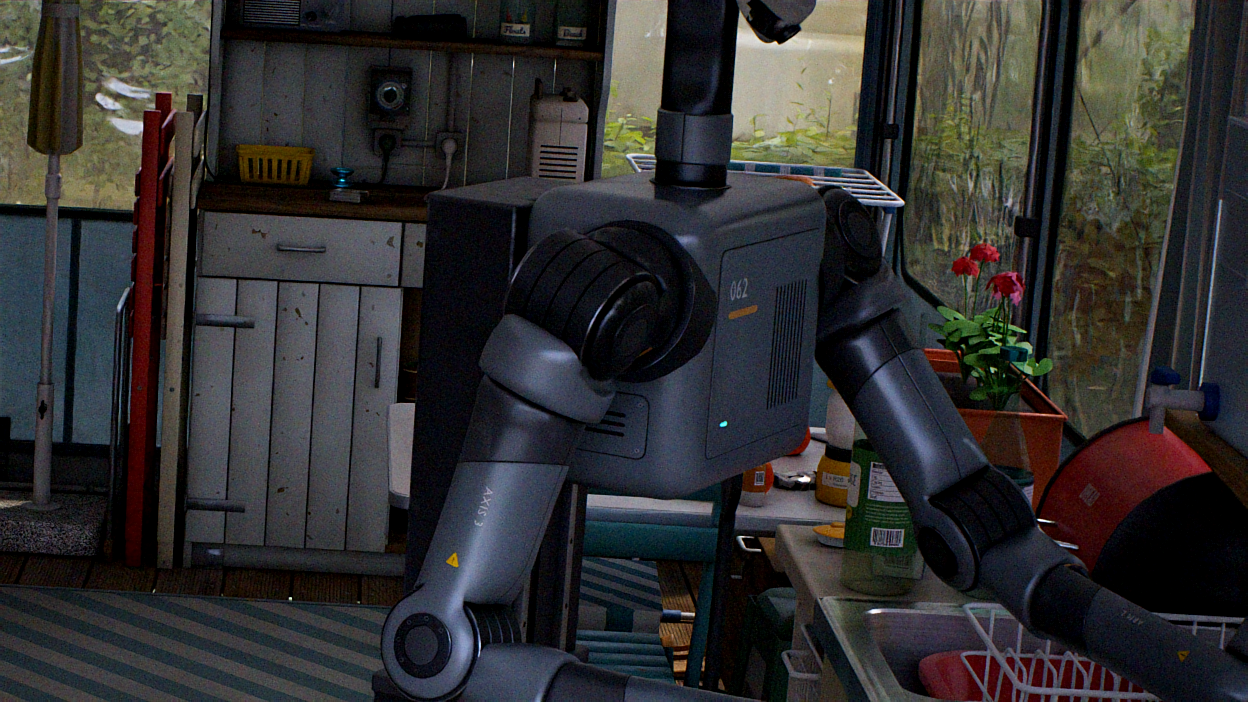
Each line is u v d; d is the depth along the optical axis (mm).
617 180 2592
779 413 2645
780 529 3842
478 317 2627
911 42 6929
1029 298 5598
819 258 2668
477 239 2613
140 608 6500
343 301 6683
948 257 10250
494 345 2417
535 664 2411
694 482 2520
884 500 3509
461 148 6957
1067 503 3729
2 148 15548
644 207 2482
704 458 2523
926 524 2747
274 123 6982
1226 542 3510
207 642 6278
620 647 4723
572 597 2815
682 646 6254
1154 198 10261
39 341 7203
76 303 7181
